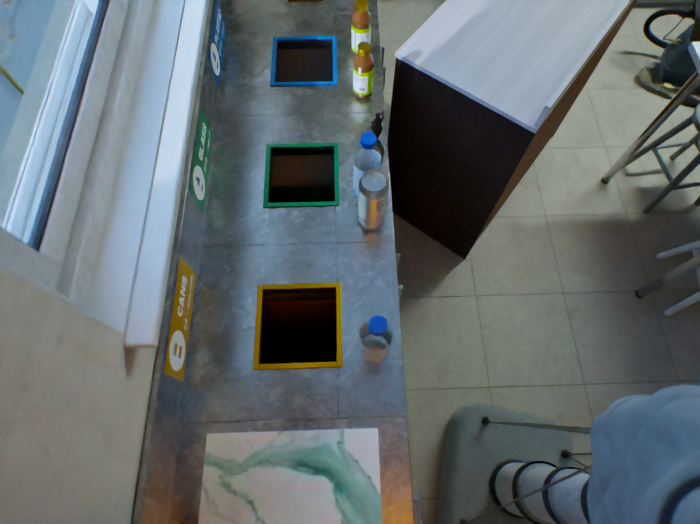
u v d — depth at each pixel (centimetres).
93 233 74.3
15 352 47.4
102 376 63.8
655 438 58.1
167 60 93.1
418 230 208.0
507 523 144.7
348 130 117.9
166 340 82.5
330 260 102.8
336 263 102.5
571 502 98.9
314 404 90.1
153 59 93.2
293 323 147.0
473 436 155.2
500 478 142.8
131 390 72.1
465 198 166.6
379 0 271.0
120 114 84.3
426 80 134.2
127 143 84.5
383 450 86.7
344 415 89.3
